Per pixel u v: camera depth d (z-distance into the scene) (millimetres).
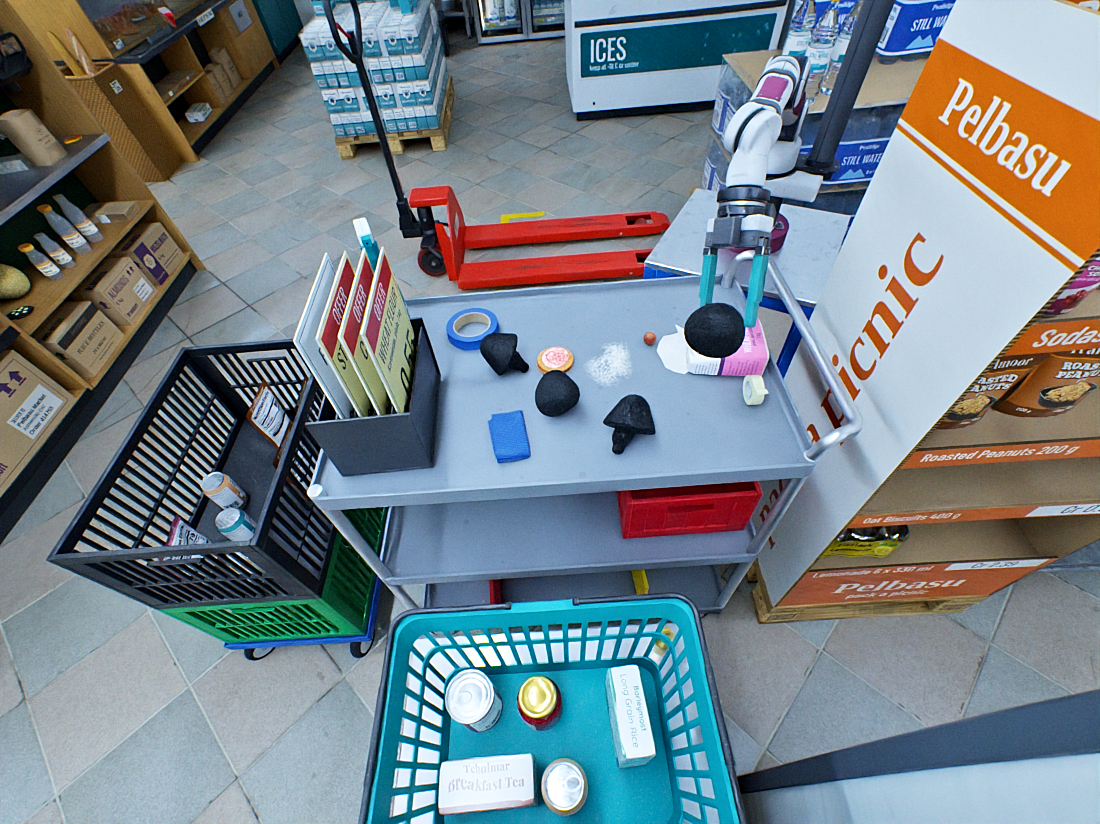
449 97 4374
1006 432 852
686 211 1421
